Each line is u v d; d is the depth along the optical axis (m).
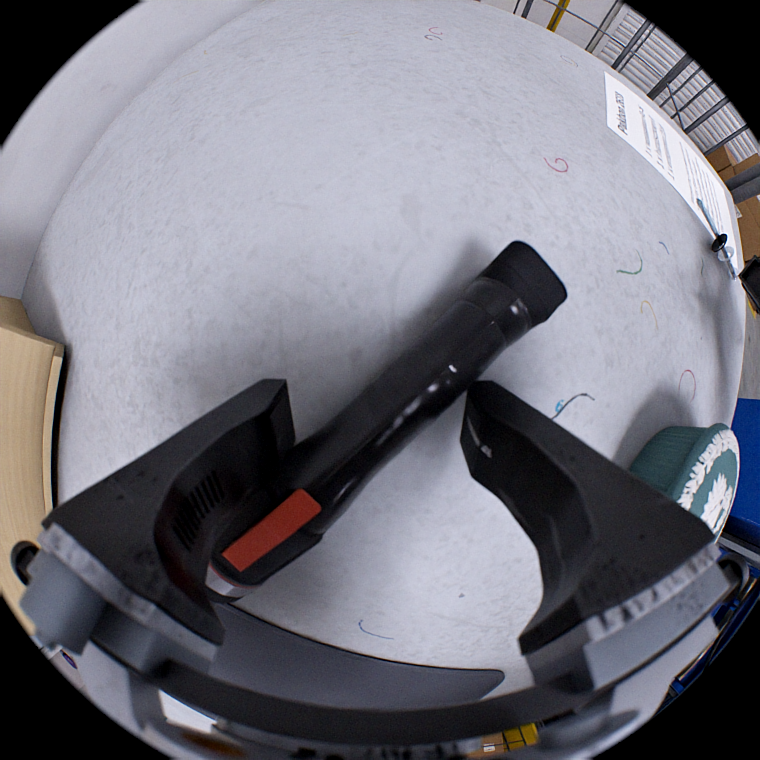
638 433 0.112
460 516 0.113
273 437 0.081
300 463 0.084
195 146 0.113
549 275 0.079
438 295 0.113
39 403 0.096
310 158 0.113
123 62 0.072
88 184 0.113
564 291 0.080
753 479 0.367
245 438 0.071
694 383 0.112
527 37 0.113
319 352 0.113
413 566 0.113
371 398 0.087
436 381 0.082
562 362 0.113
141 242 0.113
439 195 0.113
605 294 0.113
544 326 0.113
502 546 0.113
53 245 0.113
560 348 0.113
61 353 0.103
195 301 0.113
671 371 0.112
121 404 0.113
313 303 0.113
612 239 0.113
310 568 0.113
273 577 0.113
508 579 0.113
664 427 0.112
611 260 0.113
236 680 0.111
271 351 0.113
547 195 0.113
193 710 0.113
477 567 0.113
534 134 0.113
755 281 0.067
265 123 0.113
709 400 0.112
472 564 0.113
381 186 0.113
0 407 0.065
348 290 0.113
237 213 0.113
